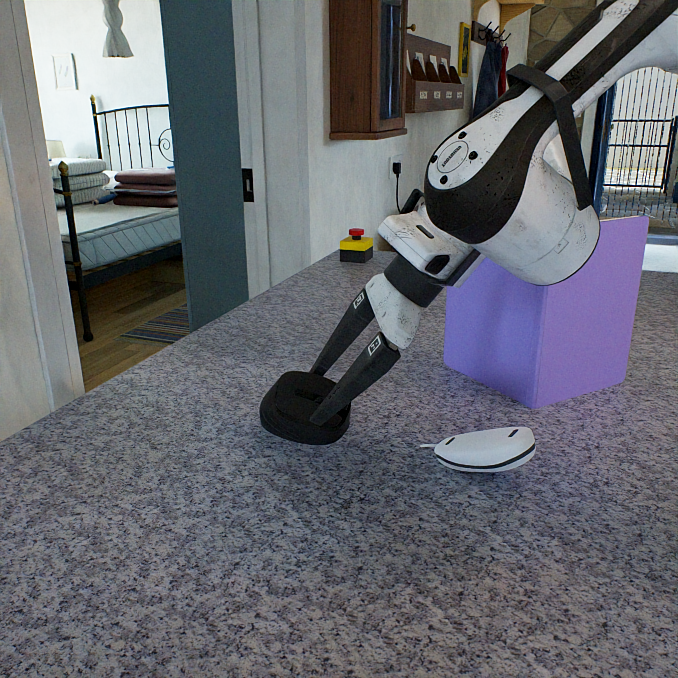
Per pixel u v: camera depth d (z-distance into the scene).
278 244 1.849
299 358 1.061
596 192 5.822
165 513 0.666
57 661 0.492
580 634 0.510
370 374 0.676
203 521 0.653
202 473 0.737
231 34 2.259
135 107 5.393
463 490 0.699
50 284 0.993
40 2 5.460
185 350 1.101
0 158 0.899
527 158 0.517
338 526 0.643
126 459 0.768
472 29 3.616
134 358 3.395
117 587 0.566
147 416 0.872
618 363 0.938
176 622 0.527
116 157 5.675
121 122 5.542
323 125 1.903
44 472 0.743
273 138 1.752
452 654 0.493
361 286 1.463
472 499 0.683
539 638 0.507
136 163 5.618
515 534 0.628
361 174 2.252
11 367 0.958
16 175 0.912
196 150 2.455
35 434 0.828
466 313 0.962
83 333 3.771
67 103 5.684
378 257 1.728
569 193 0.568
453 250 0.650
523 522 0.645
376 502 0.680
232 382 0.974
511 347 0.894
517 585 0.562
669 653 0.492
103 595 0.557
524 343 0.871
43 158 0.953
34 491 0.707
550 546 0.611
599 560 0.591
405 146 2.706
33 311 0.979
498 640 0.506
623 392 0.925
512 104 0.531
